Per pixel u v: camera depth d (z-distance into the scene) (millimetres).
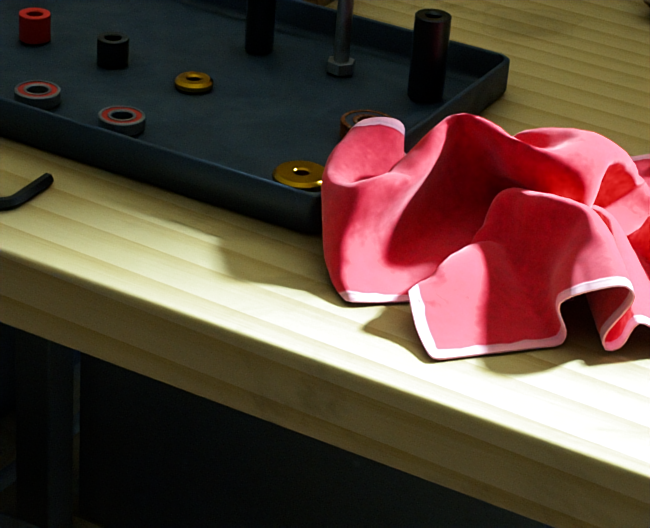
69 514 1819
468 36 1011
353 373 697
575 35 1024
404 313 739
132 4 1008
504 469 678
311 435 717
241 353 718
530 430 670
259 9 946
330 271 752
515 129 905
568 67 982
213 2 1009
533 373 705
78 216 792
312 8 980
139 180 826
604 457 658
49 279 753
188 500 1749
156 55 947
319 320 729
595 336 733
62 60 933
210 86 910
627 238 799
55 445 1757
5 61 926
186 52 954
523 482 676
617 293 723
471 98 898
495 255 756
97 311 747
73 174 827
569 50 1003
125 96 899
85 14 990
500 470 679
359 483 1638
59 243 769
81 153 833
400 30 959
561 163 769
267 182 789
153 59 942
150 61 940
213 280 751
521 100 938
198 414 1701
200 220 797
